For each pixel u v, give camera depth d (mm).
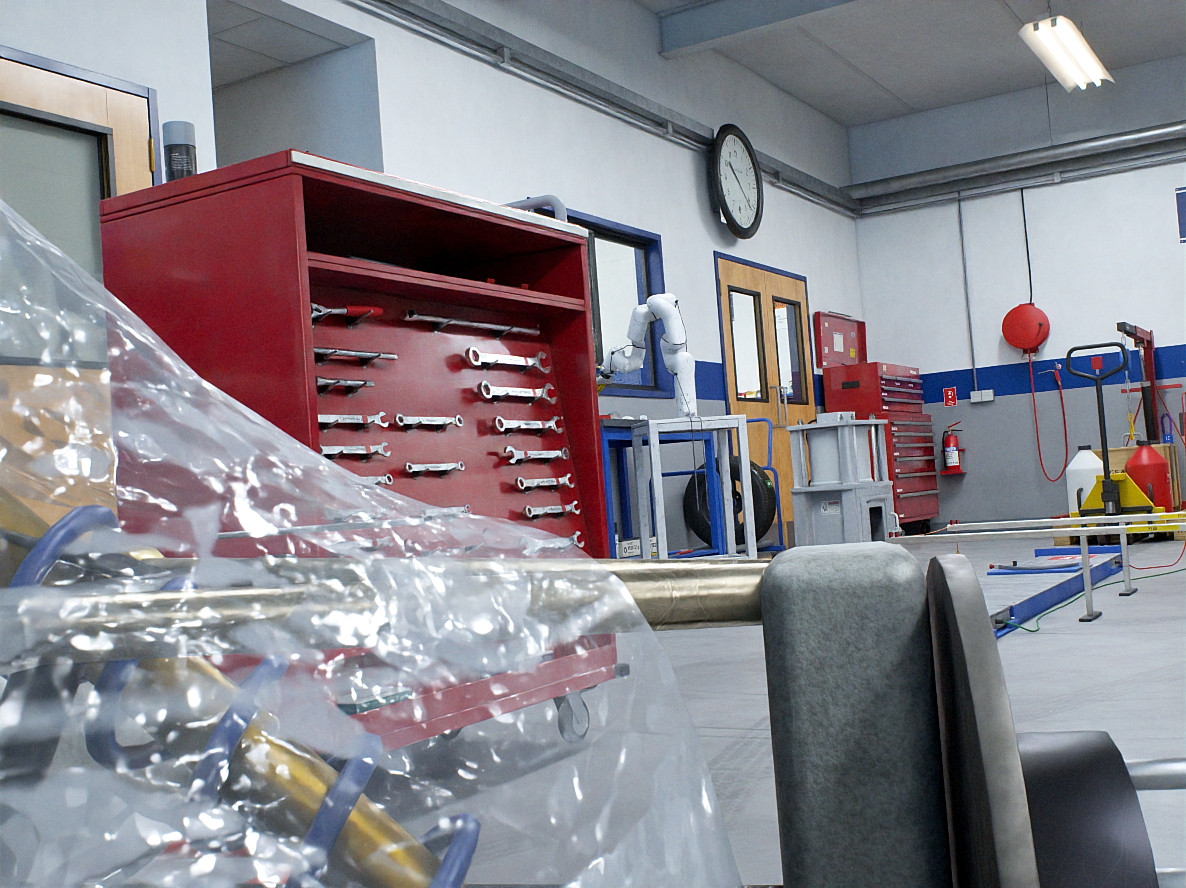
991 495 10406
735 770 2416
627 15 7713
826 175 10469
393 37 5759
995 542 8958
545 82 6842
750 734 2753
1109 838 391
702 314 8252
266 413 2130
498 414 2679
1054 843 393
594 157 7225
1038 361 10214
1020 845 334
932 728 417
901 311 10778
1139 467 7916
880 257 10868
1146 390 9347
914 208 10718
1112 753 418
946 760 470
